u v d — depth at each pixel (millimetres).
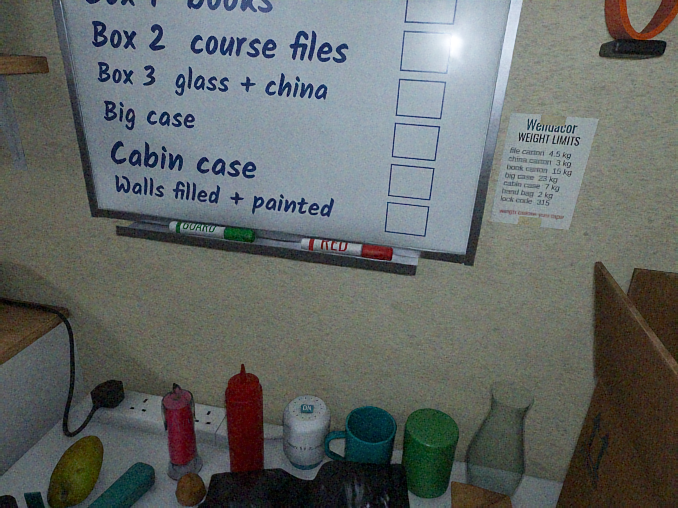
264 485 663
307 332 797
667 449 368
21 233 838
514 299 697
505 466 823
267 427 847
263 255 755
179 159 703
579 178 612
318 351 808
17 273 877
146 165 719
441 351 758
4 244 856
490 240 669
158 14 626
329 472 687
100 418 833
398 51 584
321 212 690
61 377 893
